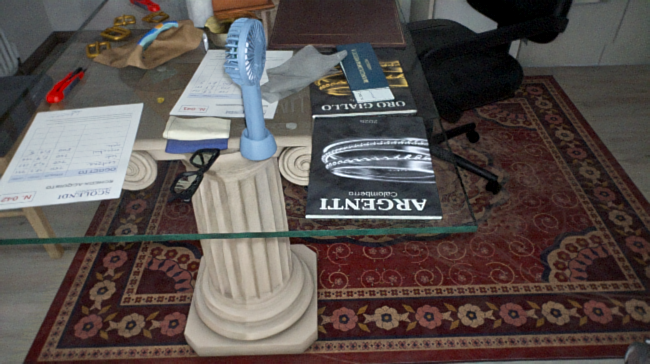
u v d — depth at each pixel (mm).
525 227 1804
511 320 1506
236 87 1091
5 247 1775
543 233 1780
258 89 827
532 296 1573
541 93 2523
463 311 1534
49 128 978
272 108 1021
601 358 1406
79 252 1743
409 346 1445
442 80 1551
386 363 1403
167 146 898
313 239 1774
